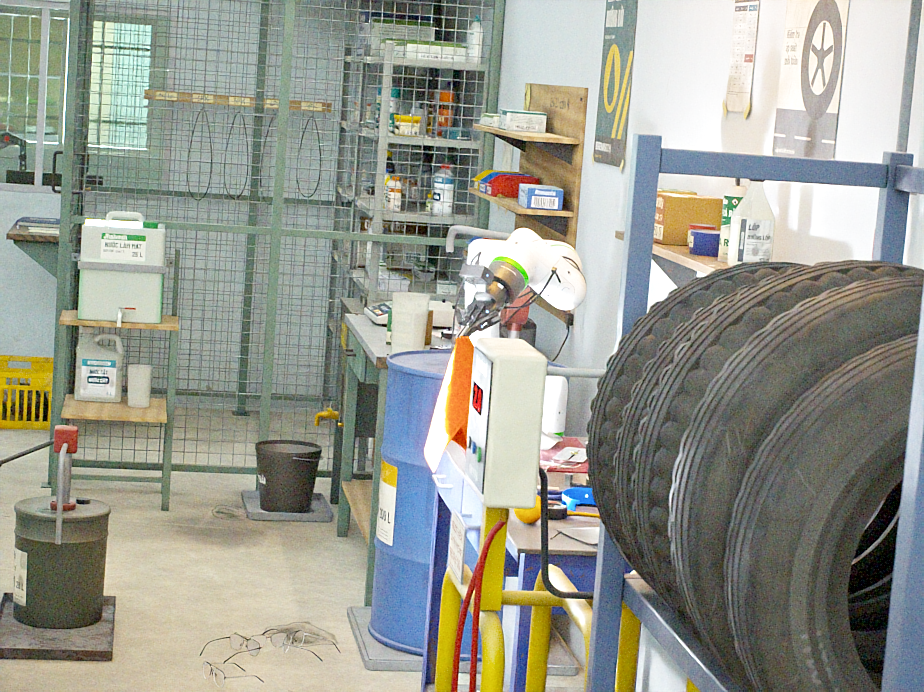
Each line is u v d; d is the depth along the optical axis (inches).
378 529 249.03
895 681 79.50
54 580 245.69
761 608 90.58
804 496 89.69
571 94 268.80
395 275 342.33
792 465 90.28
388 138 328.94
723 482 96.95
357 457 335.91
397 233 370.52
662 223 193.56
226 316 407.62
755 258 173.70
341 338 323.81
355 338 292.63
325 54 403.00
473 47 331.20
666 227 193.33
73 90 317.93
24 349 402.46
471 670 136.11
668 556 105.95
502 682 135.01
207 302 406.63
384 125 328.22
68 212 320.57
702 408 101.08
